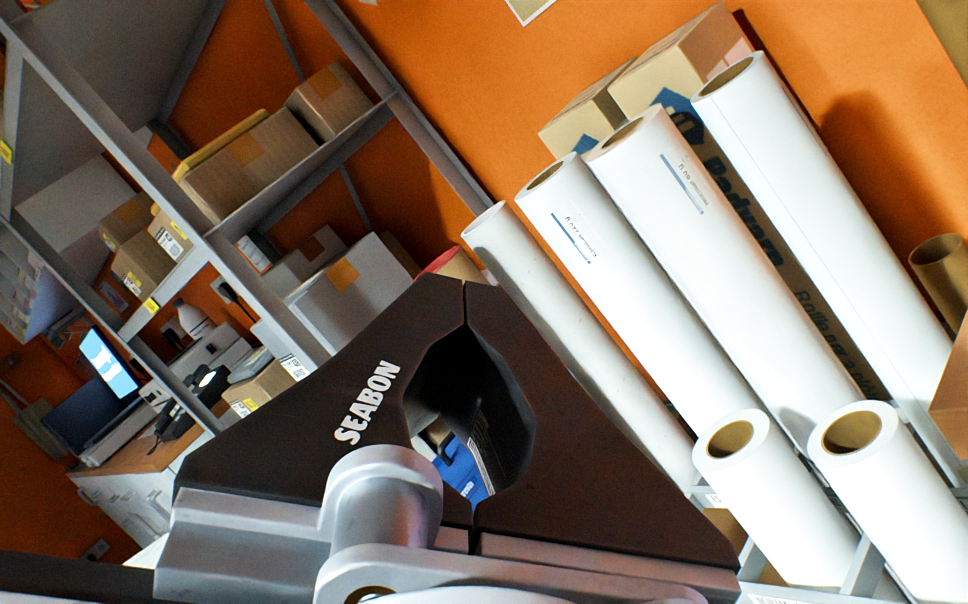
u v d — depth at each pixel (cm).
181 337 299.7
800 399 83.4
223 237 109.6
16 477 505.4
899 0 77.5
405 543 9.2
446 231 152.1
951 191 86.9
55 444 514.6
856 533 102.8
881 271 70.1
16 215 170.5
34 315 295.2
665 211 77.5
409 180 148.3
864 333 73.2
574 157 88.1
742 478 75.8
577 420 14.1
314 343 113.9
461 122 128.6
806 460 95.0
